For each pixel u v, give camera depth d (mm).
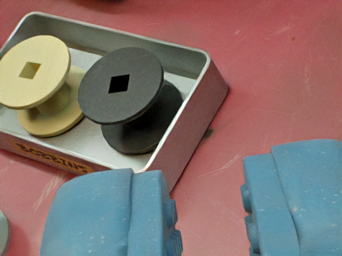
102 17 565
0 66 524
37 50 520
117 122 471
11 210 511
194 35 529
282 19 511
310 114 471
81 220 100
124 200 102
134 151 492
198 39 526
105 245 96
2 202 517
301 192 98
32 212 505
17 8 599
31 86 506
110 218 100
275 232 93
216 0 537
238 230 451
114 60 493
